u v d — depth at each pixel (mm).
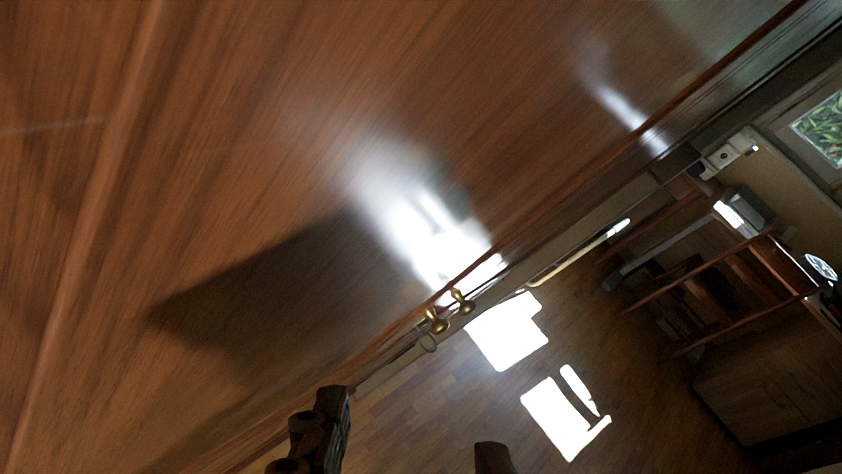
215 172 86
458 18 90
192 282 120
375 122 106
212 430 393
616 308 3284
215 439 465
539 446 2280
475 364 2391
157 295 115
